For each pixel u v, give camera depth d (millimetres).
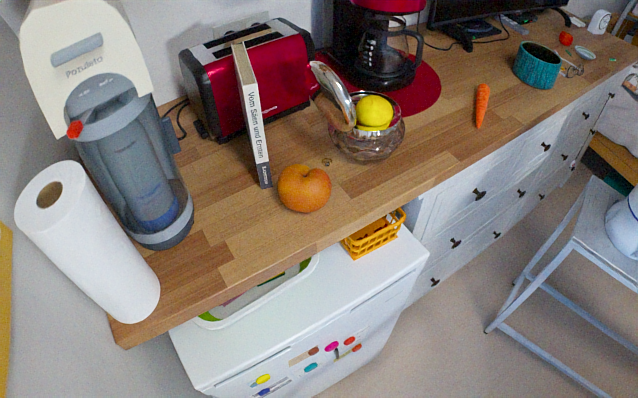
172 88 840
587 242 843
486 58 1016
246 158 720
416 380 1326
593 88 1052
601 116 1498
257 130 564
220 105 662
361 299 688
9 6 490
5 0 483
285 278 695
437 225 921
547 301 1521
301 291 693
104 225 378
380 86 838
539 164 1192
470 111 831
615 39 1313
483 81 925
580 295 1524
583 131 1390
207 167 705
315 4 905
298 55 695
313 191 580
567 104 940
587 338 1371
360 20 851
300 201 586
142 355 572
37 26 249
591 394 1200
